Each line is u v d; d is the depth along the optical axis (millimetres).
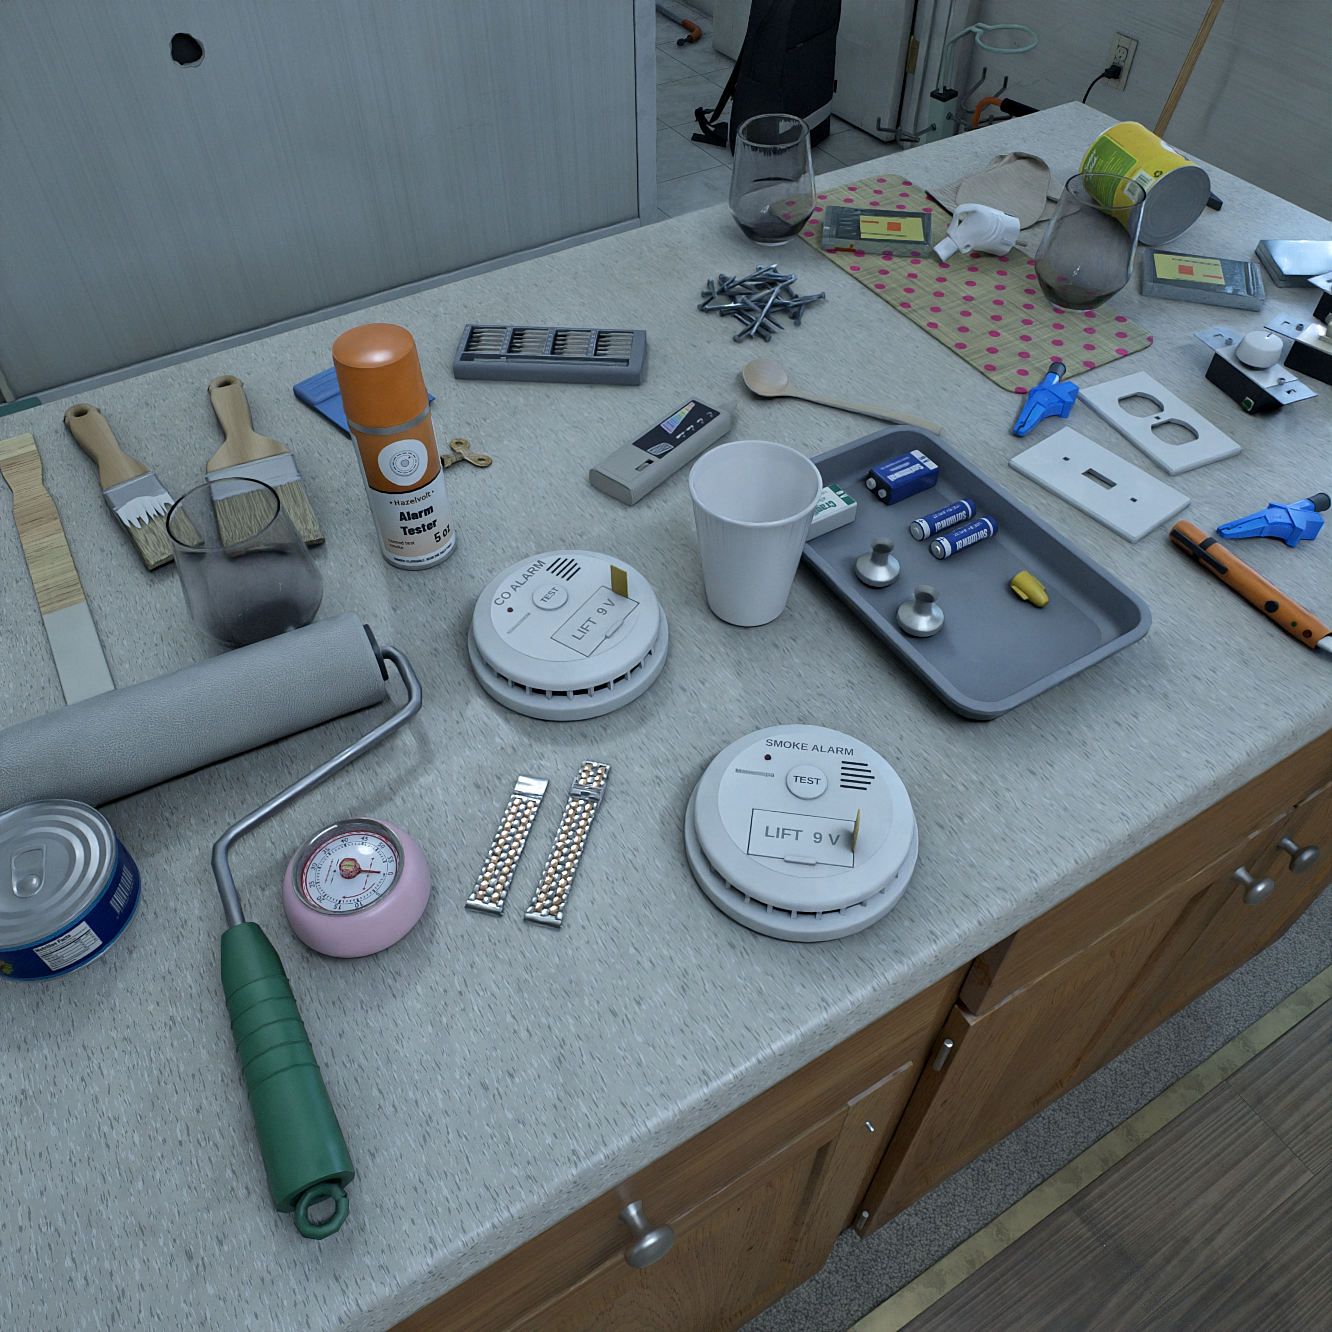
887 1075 731
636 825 611
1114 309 966
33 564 747
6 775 571
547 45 2405
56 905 536
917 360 914
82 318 2264
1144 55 2621
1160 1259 1287
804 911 546
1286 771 774
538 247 2712
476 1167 490
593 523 779
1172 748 645
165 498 771
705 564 682
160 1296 457
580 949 561
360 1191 484
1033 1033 929
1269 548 760
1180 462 816
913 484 781
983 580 734
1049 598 723
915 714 663
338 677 625
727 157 3231
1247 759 641
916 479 780
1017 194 1091
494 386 890
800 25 2923
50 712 600
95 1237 472
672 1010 539
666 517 783
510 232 2656
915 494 793
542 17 2359
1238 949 1297
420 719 661
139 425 856
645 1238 585
